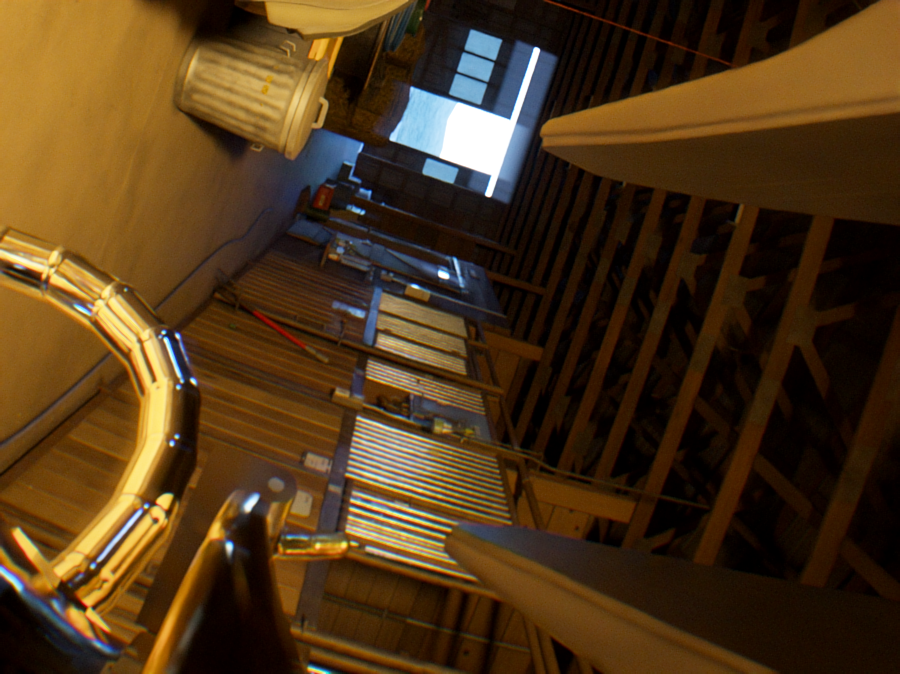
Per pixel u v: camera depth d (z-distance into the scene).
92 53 2.514
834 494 3.679
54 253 0.185
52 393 3.011
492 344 8.290
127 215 3.383
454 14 19.949
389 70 8.502
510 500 4.096
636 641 0.057
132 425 3.400
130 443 3.210
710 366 8.448
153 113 3.329
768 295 9.006
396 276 9.310
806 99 0.069
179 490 0.146
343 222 11.932
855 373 6.677
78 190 2.734
